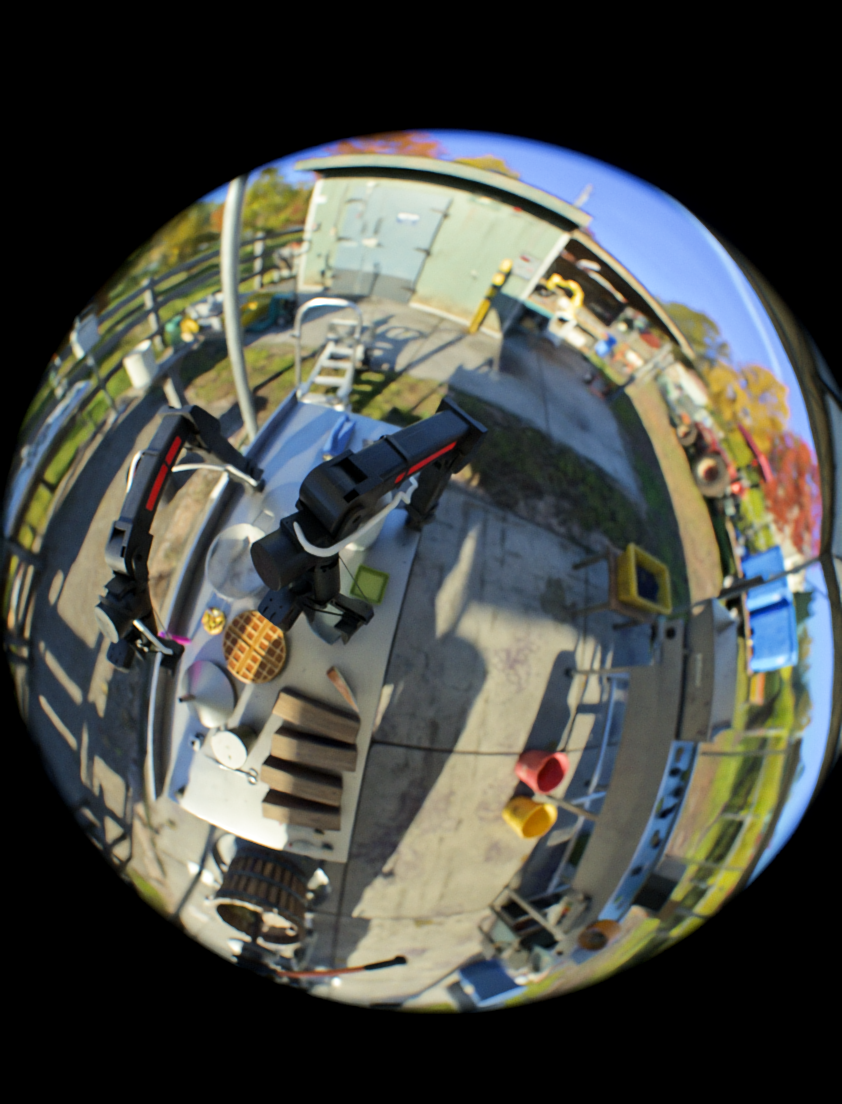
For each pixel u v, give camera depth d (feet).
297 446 2.472
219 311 4.623
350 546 2.296
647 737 3.218
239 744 1.269
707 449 15.442
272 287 7.521
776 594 7.939
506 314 9.116
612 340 15.364
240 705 1.670
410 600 5.331
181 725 1.373
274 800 1.376
